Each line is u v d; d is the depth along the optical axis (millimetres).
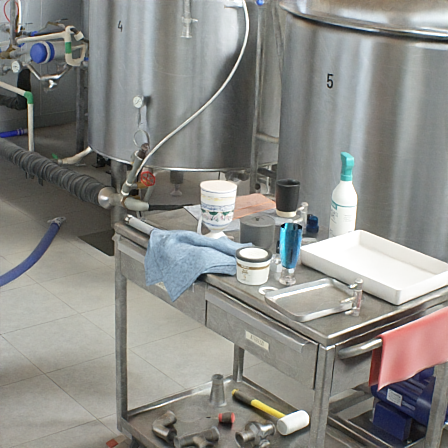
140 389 3461
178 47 4334
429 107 3180
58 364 3607
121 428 2944
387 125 3246
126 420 2947
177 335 3907
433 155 3236
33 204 5421
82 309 4100
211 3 4262
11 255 4655
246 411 3044
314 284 2321
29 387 3420
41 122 7175
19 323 3929
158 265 2514
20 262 4574
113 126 4620
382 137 3267
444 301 2350
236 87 4440
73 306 4124
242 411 3043
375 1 3239
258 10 4354
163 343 3831
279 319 2197
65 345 3764
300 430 2942
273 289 2307
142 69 4420
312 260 2436
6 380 3457
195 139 4487
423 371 2843
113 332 3903
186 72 4372
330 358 2100
